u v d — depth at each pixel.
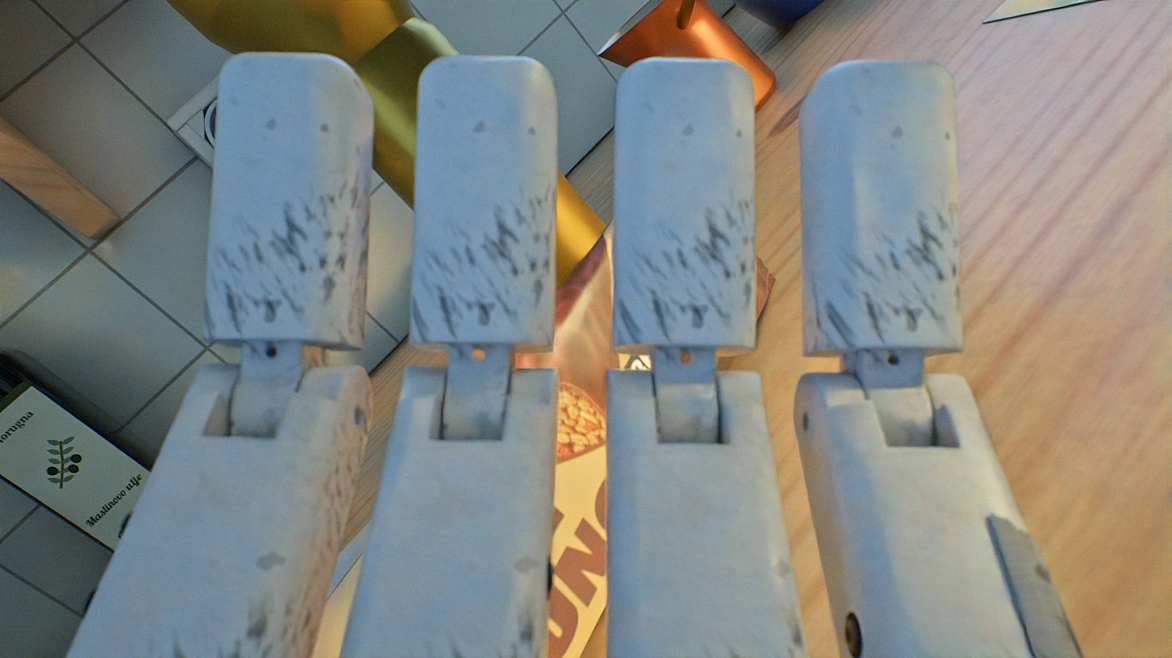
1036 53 0.236
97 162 0.511
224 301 0.069
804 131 0.077
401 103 0.281
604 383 0.180
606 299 0.188
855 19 0.398
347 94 0.072
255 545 0.058
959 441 0.064
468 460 0.063
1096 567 0.110
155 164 0.525
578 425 0.173
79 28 0.499
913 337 0.068
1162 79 0.183
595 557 0.171
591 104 0.648
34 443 0.449
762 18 0.498
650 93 0.070
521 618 0.054
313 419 0.066
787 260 0.249
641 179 0.070
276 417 0.069
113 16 0.506
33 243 0.502
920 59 0.297
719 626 0.054
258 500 0.060
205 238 0.542
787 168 0.309
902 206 0.069
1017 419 0.139
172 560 0.057
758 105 0.395
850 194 0.070
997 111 0.226
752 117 0.072
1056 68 0.221
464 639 0.053
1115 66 0.201
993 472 0.062
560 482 0.167
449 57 0.072
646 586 0.056
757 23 0.567
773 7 0.480
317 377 0.070
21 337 0.505
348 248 0.072
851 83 0.071
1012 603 0.055
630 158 0.071
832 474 0.065
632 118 0.071
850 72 0.071
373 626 0.054
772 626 0.054
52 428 0.453
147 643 0.053
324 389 0.069
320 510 0.064
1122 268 0.148
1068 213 0.171
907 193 0.069
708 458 0.063
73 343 0.517
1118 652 0.100
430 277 0.069
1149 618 0.101
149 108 0.520
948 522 0.059
